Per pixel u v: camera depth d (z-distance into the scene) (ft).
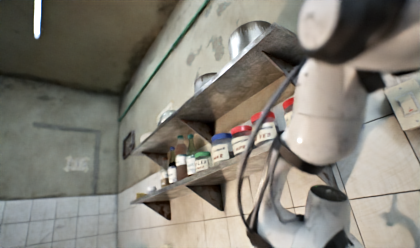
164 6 6.496
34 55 7.521
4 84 8.116
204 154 3.496
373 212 2.122
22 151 7.678
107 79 9.236
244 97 3.578
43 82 8.854
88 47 7.523
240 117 3.749
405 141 1.998
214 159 3.204
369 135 2.223
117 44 7.580
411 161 1.949
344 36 0.766
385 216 2.046
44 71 8.291
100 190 8.571
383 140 2.127
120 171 8.952
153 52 7.548
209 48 4.776
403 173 1.982
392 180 2.037
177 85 5.781
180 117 3.938
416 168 1.919
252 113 3.540
